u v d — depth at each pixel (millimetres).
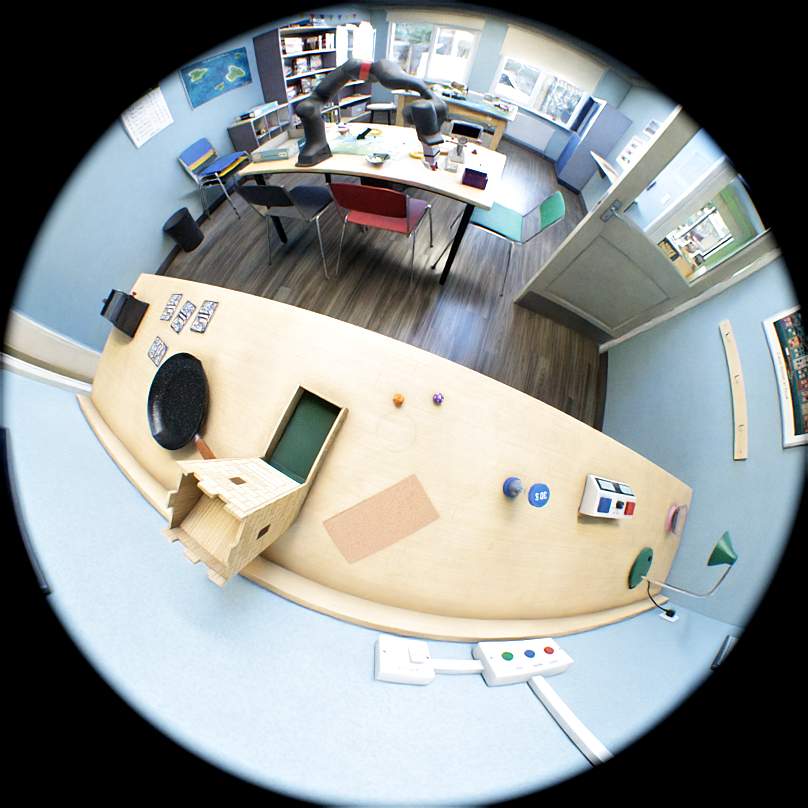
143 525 231
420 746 72
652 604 355
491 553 418
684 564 386
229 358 430
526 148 2264
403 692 173
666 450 770
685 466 611
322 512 404
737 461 289
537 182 2020
